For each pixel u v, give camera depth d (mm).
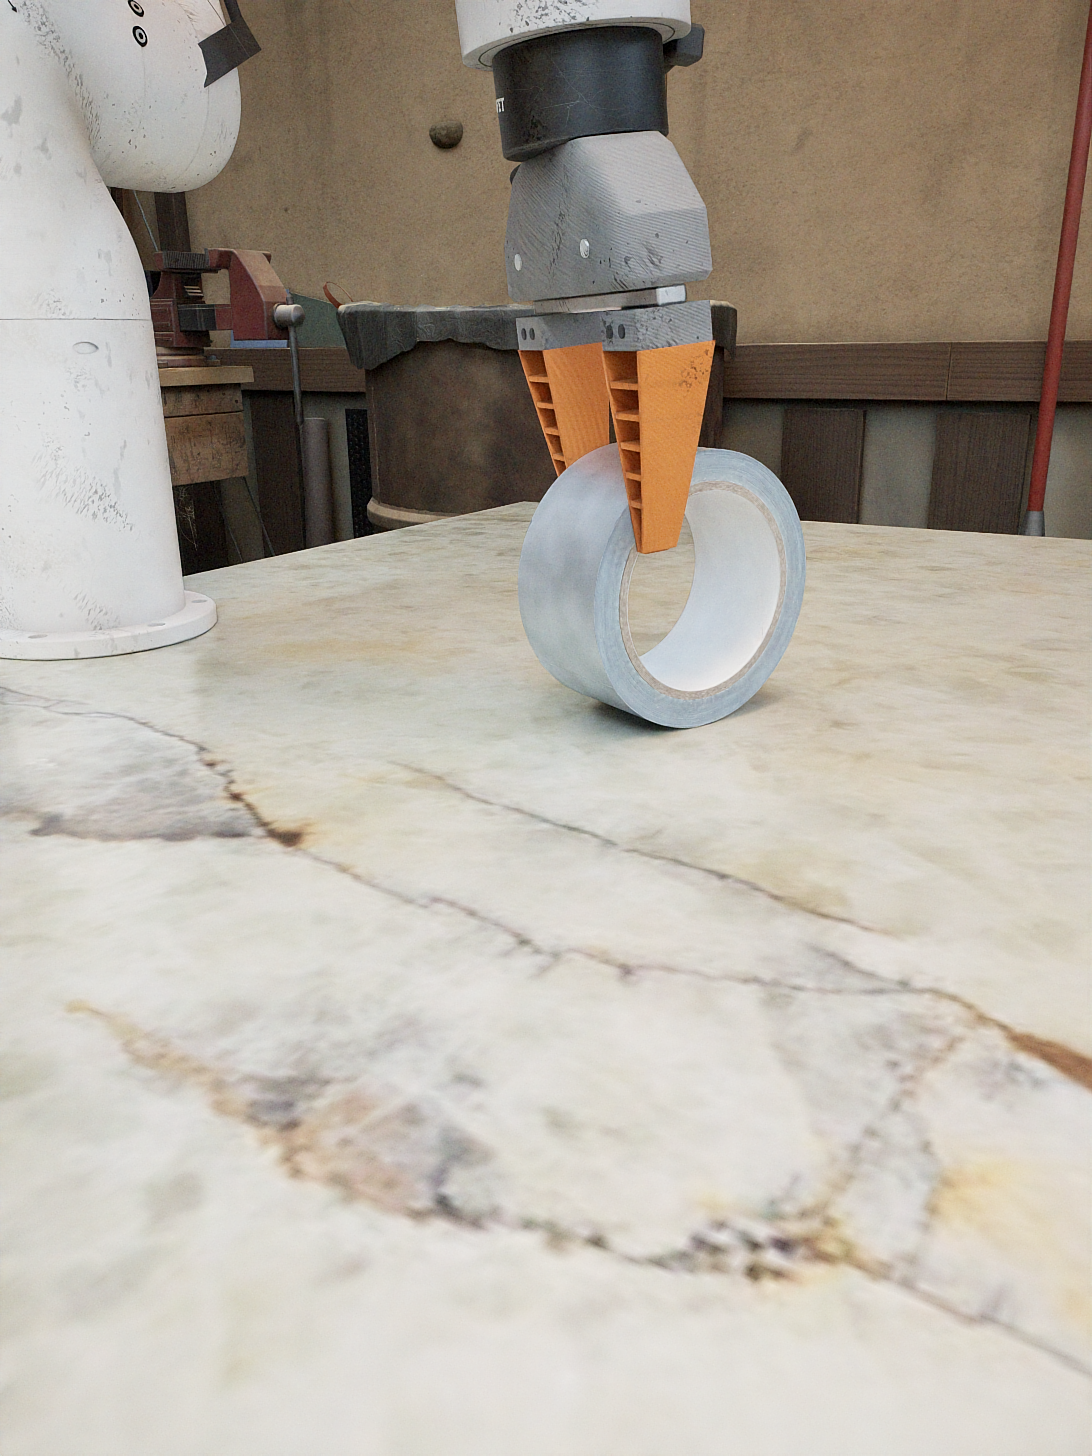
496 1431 164
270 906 316
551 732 453
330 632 612
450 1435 164
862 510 2026
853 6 1817
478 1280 190
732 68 1936
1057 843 349
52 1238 201
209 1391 171
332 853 348
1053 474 1853
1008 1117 228
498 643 586
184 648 584
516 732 453
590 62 363
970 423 1878
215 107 588
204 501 2837
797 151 1918
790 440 2038
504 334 1576
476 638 596
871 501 2013
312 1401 169
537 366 470
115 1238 200
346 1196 209
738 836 356
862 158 1870
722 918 306
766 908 311
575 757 425
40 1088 241
